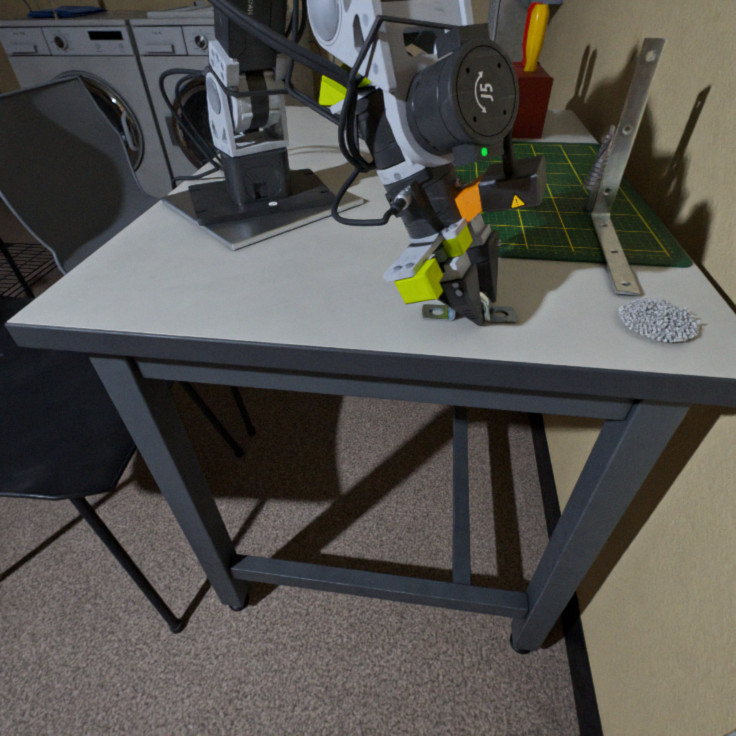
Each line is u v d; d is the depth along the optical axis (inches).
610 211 22.59
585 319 16.60
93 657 34.52
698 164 22.21
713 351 15.12
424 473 46.54
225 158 22.25
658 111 26.80
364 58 11.17
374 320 16.79
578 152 30.94
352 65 11.96
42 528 42.65
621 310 16.45
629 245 20.64
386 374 15.98
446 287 15.08
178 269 19.93
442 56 10.83
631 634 25.05
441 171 13.59
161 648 34.90
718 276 19.96
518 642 32.62
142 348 16.87
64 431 27.72
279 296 18.13
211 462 48.05
